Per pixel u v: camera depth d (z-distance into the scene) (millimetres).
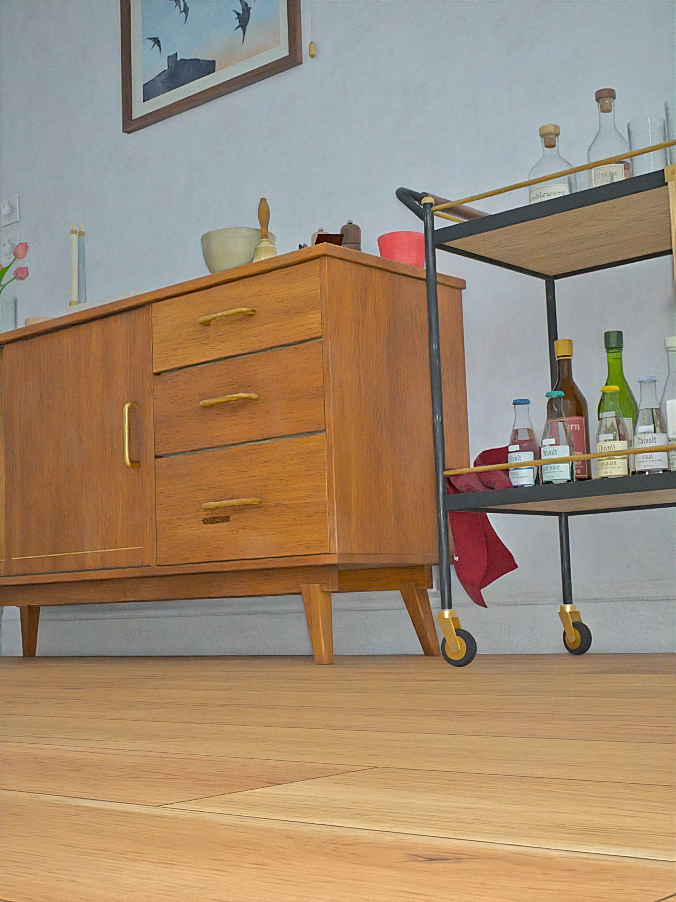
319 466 2529
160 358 2855
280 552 2582
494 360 2823
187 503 2769
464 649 2251
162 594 2887
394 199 3035
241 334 2693
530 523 2737
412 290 2744
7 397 3233
